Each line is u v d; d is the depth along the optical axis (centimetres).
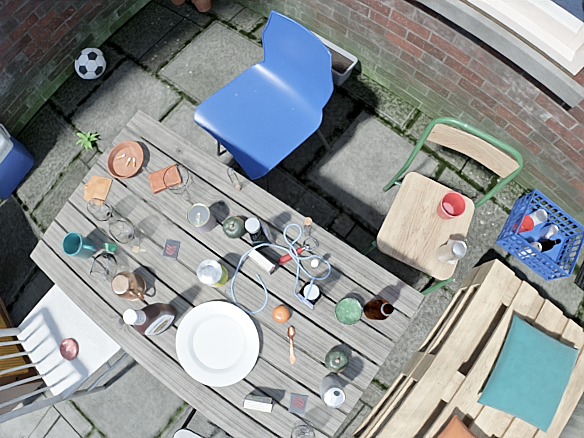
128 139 130.4
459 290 181.2
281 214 121.5
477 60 150.2
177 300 115.1
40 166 208.6
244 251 118.7
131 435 167.5
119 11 225.3
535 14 117.9
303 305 113.9
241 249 118.8
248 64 221.5
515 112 158.2
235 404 106.4
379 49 190.1
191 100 216.3
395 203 149.0
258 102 163.3
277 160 152.5
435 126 122.7
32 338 137.5
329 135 207.2
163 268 117.8
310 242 118.9
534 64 124.2
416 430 153.2
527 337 138.0
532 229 189.7
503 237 181.6
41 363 134.6
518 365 134.2
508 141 177.4
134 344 111.6
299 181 200.6
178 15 235.5
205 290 115.7
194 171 126.3
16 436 165.6
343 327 111.8
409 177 151.7
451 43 152.8
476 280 165.5
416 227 146.2
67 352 134.5
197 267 117.7
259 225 102.5
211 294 115.4
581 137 138.0
